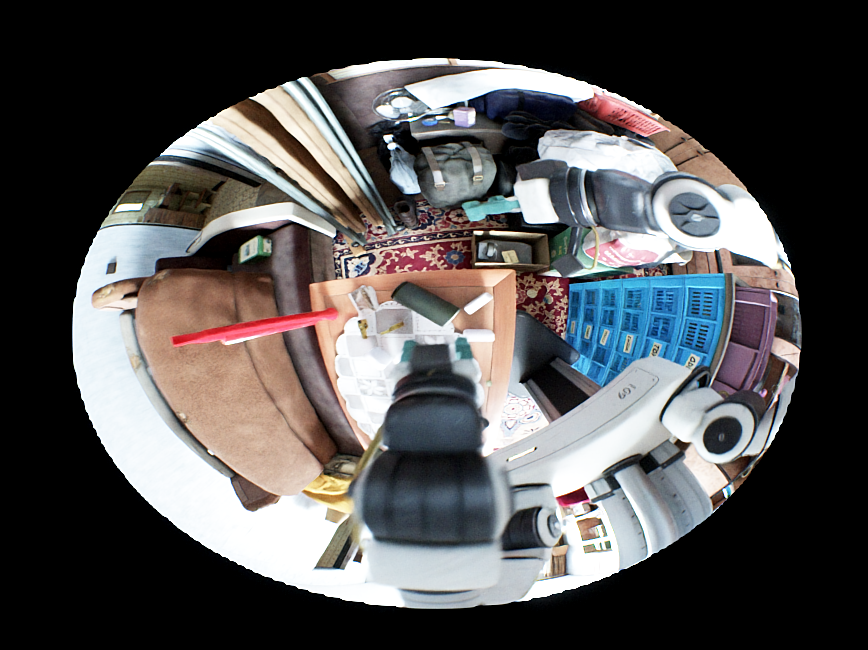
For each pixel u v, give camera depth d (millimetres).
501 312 450
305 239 649
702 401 82
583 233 463
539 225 601
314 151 179
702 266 378
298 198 348
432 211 802
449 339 488
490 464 62
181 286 242
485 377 510
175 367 228
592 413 187
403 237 866
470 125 269
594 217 86
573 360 715
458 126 280
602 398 193
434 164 406
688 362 223
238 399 412
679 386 115
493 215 774
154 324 170
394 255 903
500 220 779
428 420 93
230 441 324
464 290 445
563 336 927
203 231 357
